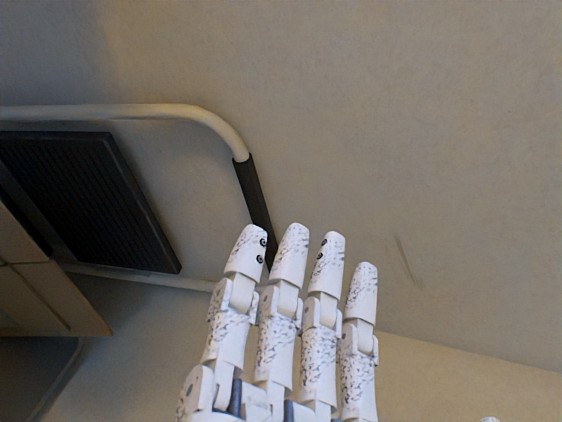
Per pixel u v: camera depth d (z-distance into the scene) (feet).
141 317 3.268
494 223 1.894
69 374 3.051
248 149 2.126
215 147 2.201
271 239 2.446
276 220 2.427
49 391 2.821
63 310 2.712
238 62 1.801
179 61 1.908
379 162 1.893
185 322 3.162
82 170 2.466
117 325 3.260
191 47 1.835
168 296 3.354
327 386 0.551
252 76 1.824
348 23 1.525
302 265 0.630
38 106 2.262
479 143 1.659
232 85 1.894
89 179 2.507
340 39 1.576
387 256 2.298
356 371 0.597
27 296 2.590
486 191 1.796
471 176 1.773
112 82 2.147
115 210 2.650
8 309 2.719
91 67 2.129
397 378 2.602
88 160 2.396
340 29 1.550
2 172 3.204
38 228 3.653
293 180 2.161
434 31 1.440
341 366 0.617
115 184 2.472
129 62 2.017
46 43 2.127
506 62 1.425
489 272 2.108
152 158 2.447
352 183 2.033
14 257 2.382
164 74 1.991
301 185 2.165
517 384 2.452
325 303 0.632
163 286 3.432
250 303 0.558
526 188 1.719
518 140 1.594
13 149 2.517
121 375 2.968
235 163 2.090
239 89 1.895
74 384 2.990
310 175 2.096
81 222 2.863
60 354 2.976
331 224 2.284
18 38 2.174
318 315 0.611
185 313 3.216
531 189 1.714
